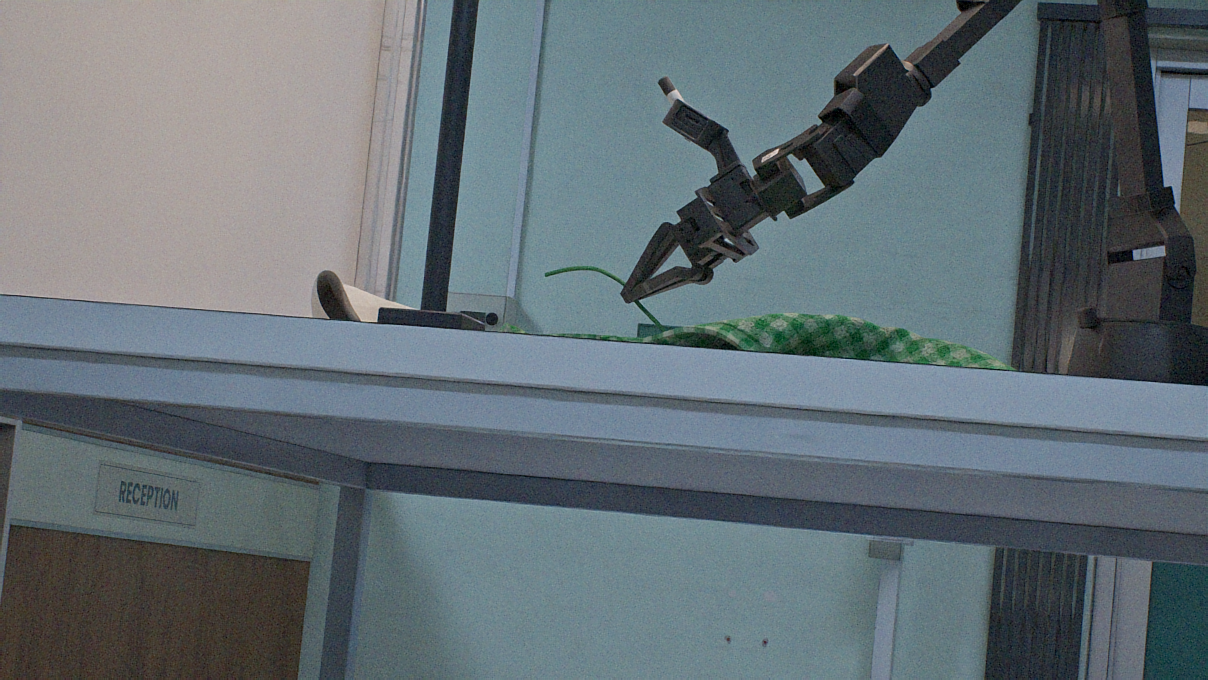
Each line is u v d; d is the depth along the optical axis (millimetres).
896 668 7085
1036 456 1787
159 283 2682
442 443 2666
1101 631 7102
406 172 3265
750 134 7329
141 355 1934
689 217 2312
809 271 7253
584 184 7408
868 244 7229
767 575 7182
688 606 7216
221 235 2827
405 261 7487
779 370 1821
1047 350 7066
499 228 7443
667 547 7246
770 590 7175
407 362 1880
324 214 3119
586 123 7427
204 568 6652
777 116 7319
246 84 2863
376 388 1894
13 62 2347
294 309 3048
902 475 2446
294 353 1899
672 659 7208
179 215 2717
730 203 2366
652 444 1847
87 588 5974
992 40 7223
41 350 1953
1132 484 1772
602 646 7251
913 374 1801
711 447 1836
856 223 7242
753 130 7328
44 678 5790
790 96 7318
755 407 1832
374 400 1893
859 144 2350
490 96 7492
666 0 7420
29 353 1955
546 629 7287
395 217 3238
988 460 1793
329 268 3149
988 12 2403
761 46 7351
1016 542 3024
